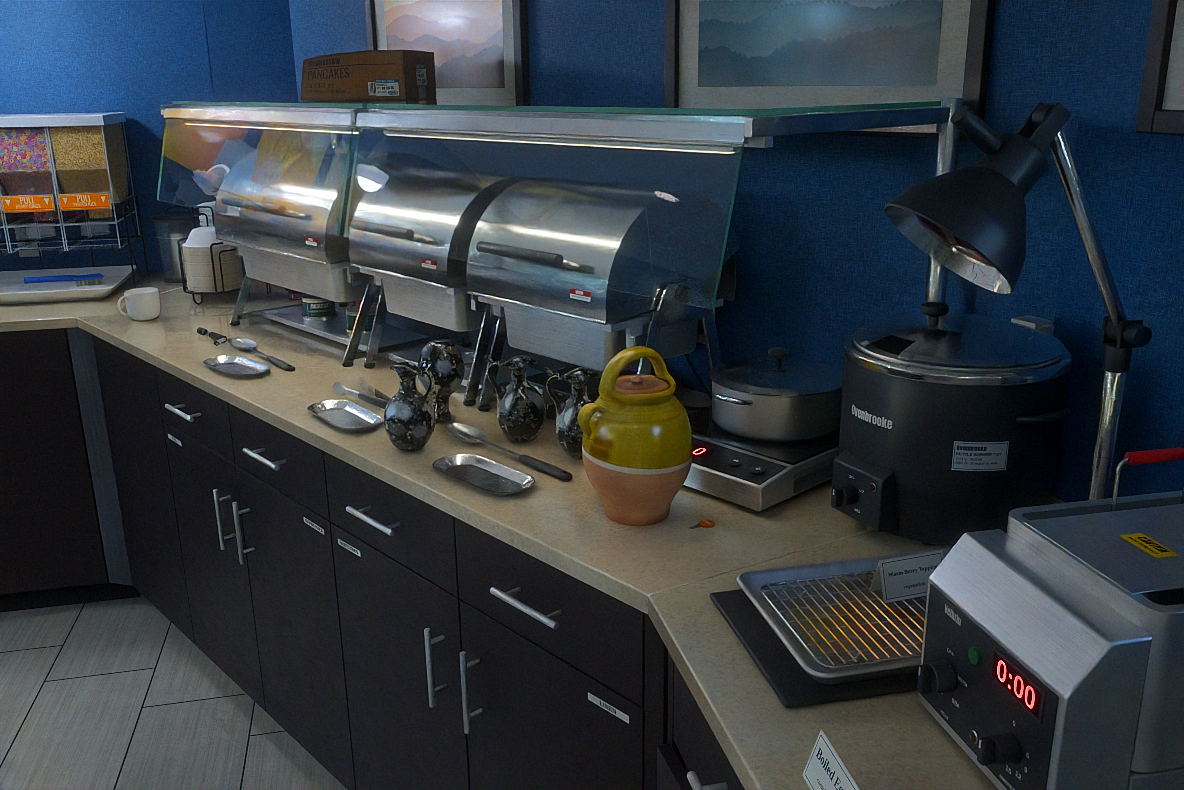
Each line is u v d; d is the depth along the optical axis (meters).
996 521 1.368
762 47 1.829
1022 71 1.514
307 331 2.652
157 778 2.429
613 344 1.754
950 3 1.560
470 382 2.054
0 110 3.353
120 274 3.458
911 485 1.369
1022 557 0.951
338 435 1.897
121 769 2.463
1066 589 0.891
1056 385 1.339
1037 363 1.329
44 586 3.124
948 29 1.571
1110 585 0.859
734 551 1.411
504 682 1.646
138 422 2.763
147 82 3.424
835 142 1.773
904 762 0.973
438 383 1.908
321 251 2.284
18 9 3.283
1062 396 1.364
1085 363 1.495
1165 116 1.280
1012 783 0.892
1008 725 0.892
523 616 1.565
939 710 1.007
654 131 1.353
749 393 1.621
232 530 2.409
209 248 3.006
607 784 1.493
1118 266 1.414
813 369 1.690
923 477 1.358
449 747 1.832
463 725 1.777
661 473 1.441
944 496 1.354
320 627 2.146
